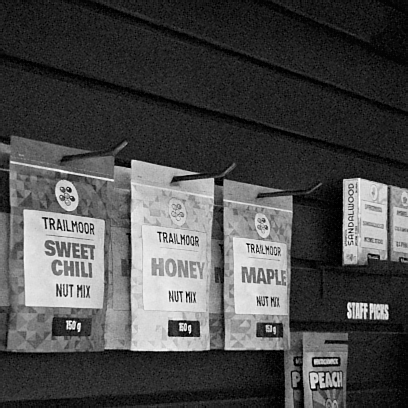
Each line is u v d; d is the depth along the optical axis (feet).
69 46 3.192
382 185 4.319
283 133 4.148
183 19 3.625
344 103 4.422
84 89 3.231
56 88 3.140
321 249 4.217
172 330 3.066
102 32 3.308
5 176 2.818
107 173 2.968
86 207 2.871
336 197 4.328
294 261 4.154
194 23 3.670
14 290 2.664
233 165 3.039
